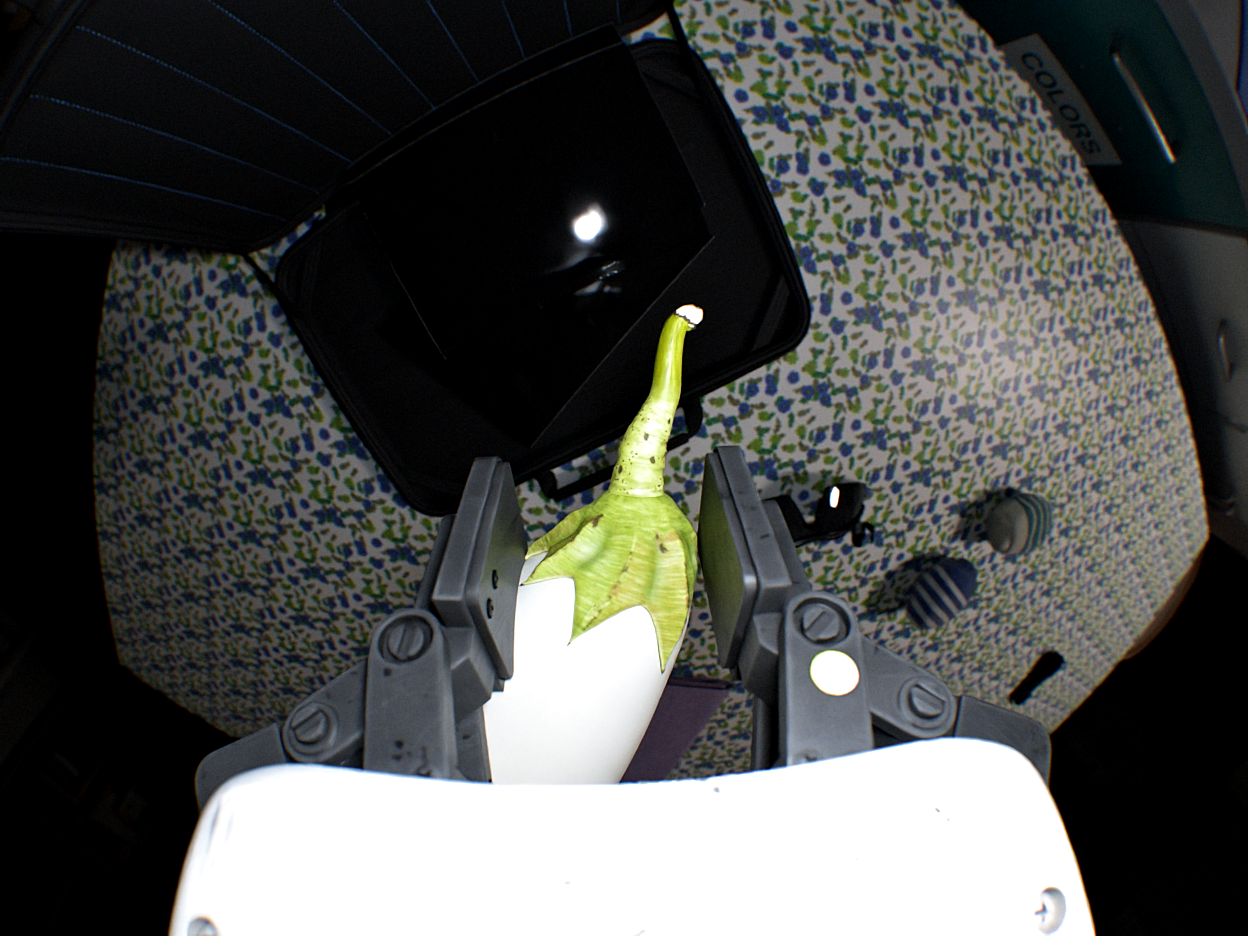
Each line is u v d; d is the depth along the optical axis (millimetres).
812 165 310
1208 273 285
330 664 485
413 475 376
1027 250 337
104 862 1686
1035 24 239
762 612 75
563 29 233
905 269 346
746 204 312
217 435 362
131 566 416
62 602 1294
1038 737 51
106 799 2026
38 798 1551
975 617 531
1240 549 563
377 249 307
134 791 2148
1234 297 261
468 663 71
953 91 278
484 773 69
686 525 112
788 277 329
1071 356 384
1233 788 919
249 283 312
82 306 844
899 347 374
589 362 347
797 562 84
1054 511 471
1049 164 299
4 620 1214
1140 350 385
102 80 78
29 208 92
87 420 988
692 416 381
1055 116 333
